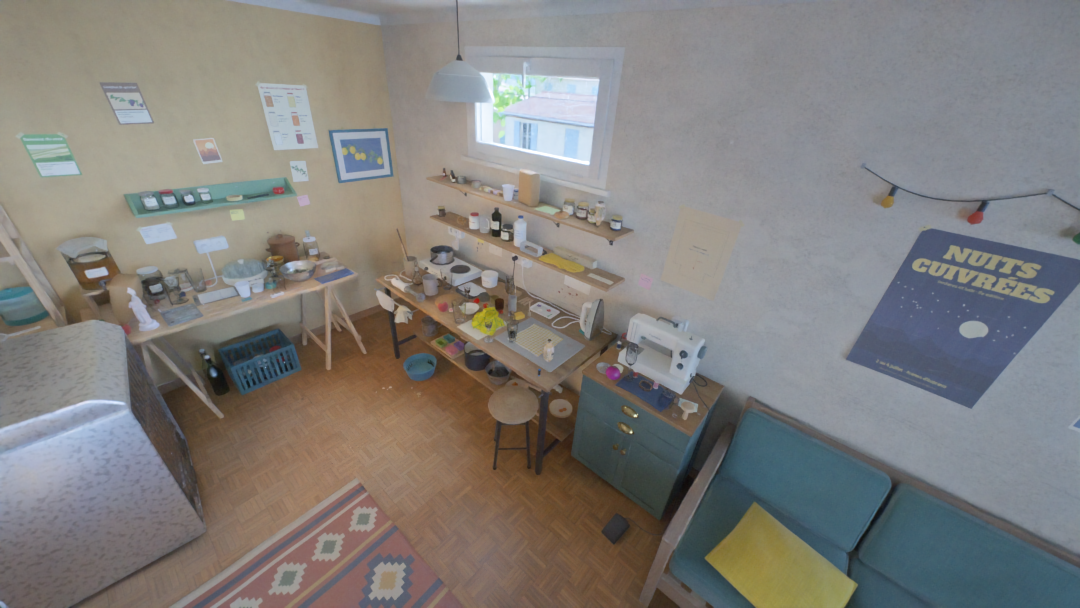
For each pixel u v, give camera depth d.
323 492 2.171
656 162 1.903
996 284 1.286
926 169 1.304
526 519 2.112
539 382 1.979
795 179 1.554
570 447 2.552
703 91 1.664
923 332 1.451
